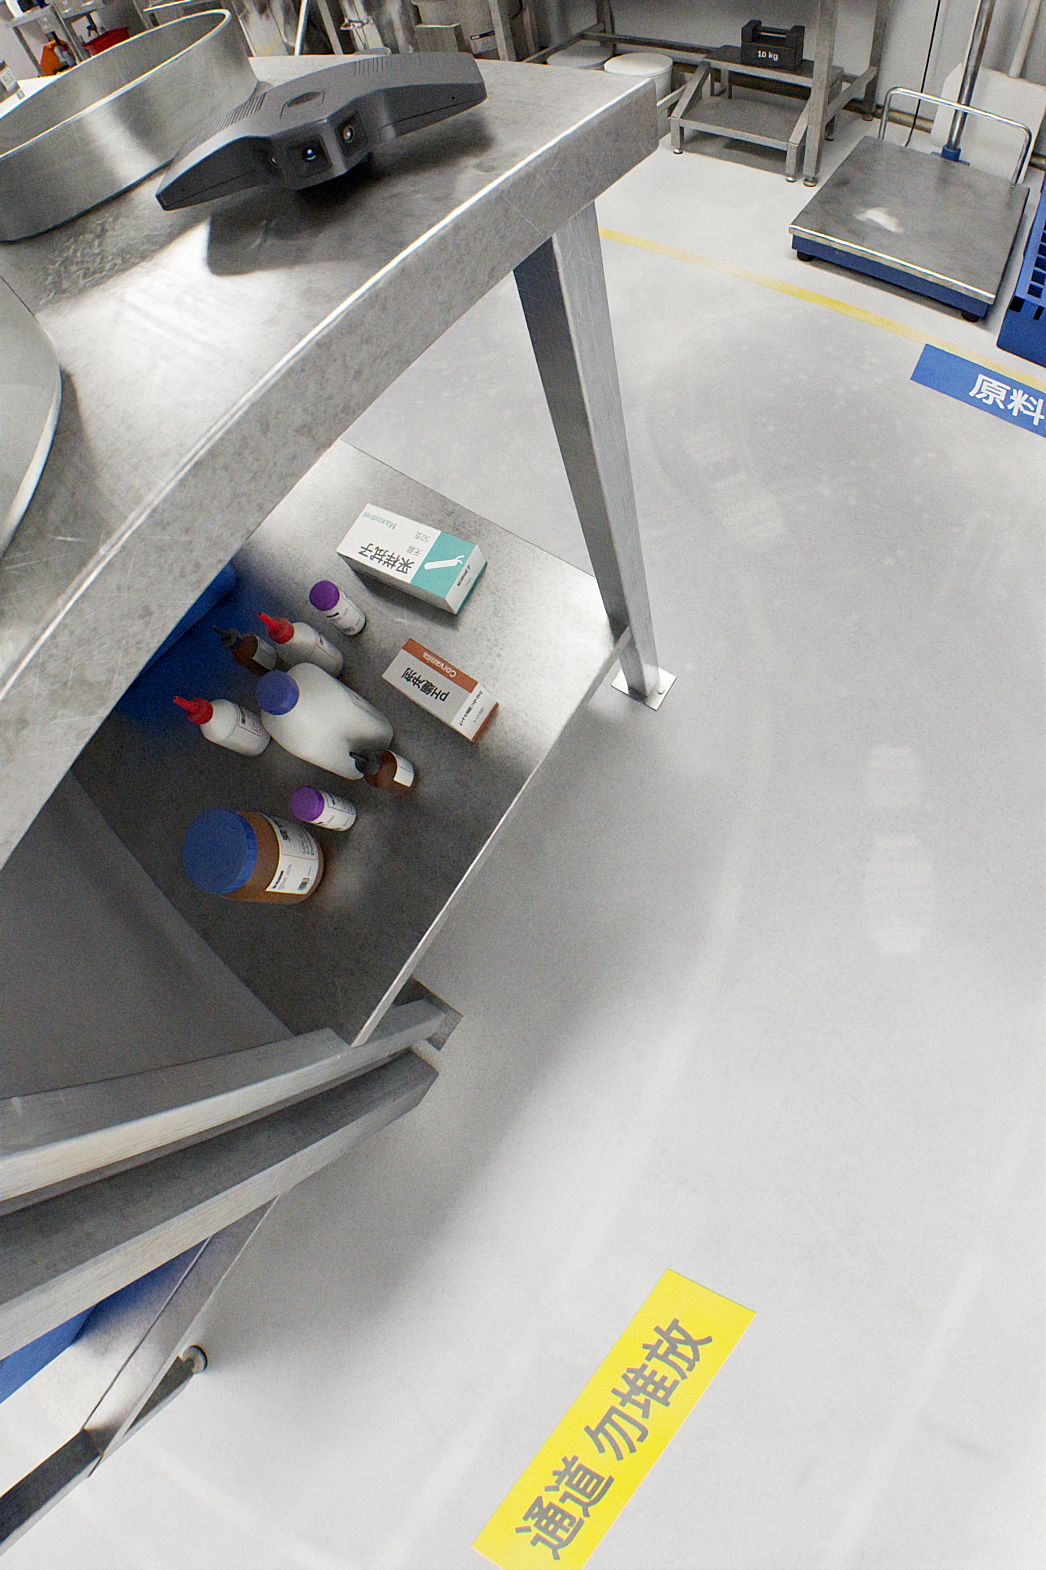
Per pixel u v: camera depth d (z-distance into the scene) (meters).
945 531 1.072
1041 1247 0.503
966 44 1.598
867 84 1.802
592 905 0.796
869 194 1.468
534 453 1.200
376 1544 0.314
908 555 1.052
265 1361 0.436
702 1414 0.426
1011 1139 0.589
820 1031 0.694
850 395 1.242
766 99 2.006
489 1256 0.545
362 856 0.592
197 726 0.667
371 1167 0.602
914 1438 0.386
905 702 0.922
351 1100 0.500
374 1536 0.320
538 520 1.121
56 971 0.367
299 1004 0.510
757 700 0.939
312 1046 0.448
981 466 1.141
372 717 0.615
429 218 0.209
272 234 0.216
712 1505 0.356
